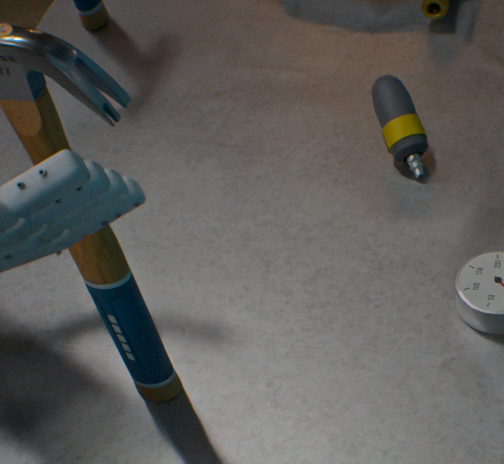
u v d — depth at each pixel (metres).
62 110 0.910
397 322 0.738
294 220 0.807
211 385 0.716
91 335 0.751
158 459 0.682
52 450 0.693
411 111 0.817
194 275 0.779
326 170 0.838
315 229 0.799
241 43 0.949
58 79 0.479
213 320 0.751
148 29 0.973
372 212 0.806
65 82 0.479
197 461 0.679
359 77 0.907
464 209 0.800
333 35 0.947
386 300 0.751
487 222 0.790
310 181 0.832
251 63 0.930
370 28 0.949
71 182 0.349
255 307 0.756
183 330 0.748
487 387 0.698
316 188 0.827
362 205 0.811
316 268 0.775
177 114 0.895
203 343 0.739
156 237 0.806
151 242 0.804
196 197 0.830
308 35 0.949
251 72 0.922
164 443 0.690
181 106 0.901
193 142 0.871
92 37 0.972
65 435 0.699
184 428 0.696
